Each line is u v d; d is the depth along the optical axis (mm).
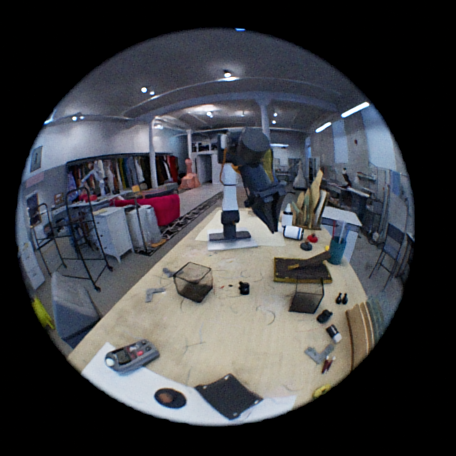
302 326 291
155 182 6531
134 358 201
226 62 2174
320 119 5098
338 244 466
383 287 978
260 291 439
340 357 154
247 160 304
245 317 354
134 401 93
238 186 8983
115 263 2118
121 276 1833
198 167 10752
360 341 138
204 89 3886
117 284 1671
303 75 2060
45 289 1116
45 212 2639
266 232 828
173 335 304
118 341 255
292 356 219
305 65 1487
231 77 3034
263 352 249
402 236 685
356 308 228
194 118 7397
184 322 345
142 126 6967
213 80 3241
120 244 2152
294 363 199
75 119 2782
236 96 4200
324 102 3190
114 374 153
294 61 1500
